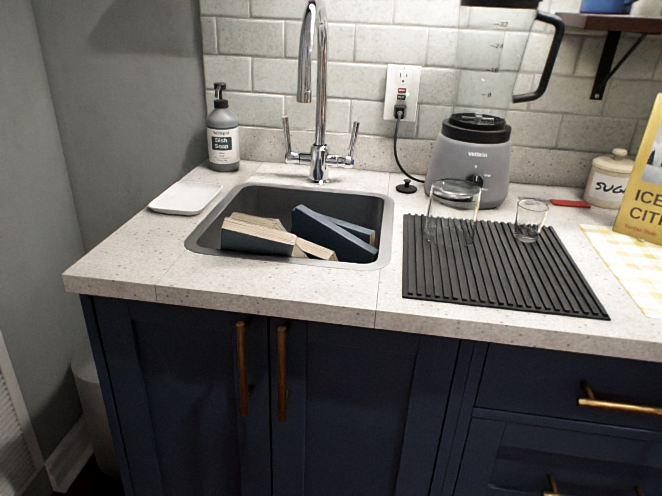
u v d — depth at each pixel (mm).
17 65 1087
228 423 826
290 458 831
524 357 670
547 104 1040
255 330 717
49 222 1243
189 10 1067
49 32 1133
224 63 1098
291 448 819
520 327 619
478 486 796
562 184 1101
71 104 1205
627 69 989
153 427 858
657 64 979
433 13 994
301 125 1137
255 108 1134
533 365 674
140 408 828
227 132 1060
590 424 705
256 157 1177
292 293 665
